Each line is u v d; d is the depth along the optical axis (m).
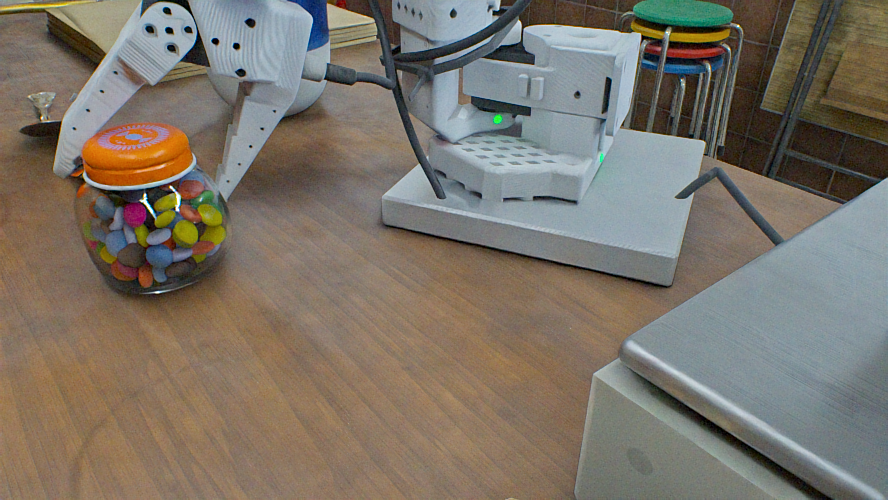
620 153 0.391
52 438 0.226
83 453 0.220
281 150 0.436
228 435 0.227
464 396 0.244
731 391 0.150
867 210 0.224
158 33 0.259
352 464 0.217
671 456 0.159
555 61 0.327
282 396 0.244
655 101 2.088
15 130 0.461
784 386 0.151
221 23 0.265
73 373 0.253
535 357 0.263
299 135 0.458
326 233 0.344
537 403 0.242
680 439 0.155
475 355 0.264
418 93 0.344
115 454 0.220
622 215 0.326
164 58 0.264
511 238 0.324
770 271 0.192
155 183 0.275
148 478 0.212
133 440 0.225
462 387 0.248
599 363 0.261
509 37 0.344
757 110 2.280
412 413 0.237
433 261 0.323
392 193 0.344
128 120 0.479
